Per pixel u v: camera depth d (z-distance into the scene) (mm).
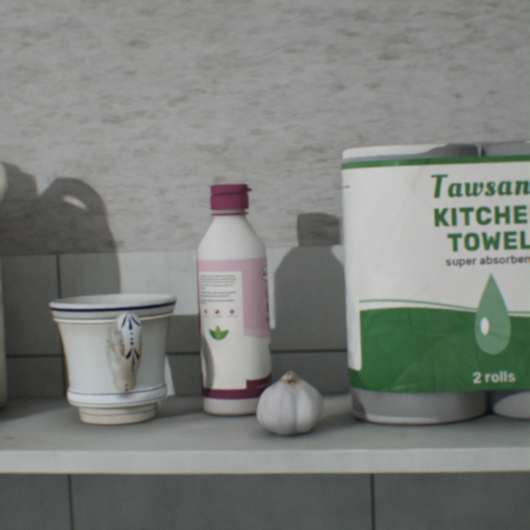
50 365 1155
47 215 1158
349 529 1119
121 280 1139
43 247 1160
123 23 1136
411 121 1101
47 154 1154
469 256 921
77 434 950
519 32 1081
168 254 1131
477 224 919
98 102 1144
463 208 919
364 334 948
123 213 1146
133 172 1142
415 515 1109
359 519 1117
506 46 1084
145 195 1142
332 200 1115
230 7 1120
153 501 1146
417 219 920
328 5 1106
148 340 983
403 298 925
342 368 1112
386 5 1098
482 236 920
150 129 1138
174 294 1132
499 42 1085
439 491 1104
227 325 999
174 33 1129
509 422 928
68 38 1145
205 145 1131
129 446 895
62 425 992
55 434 953
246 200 1017
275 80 1117
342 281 1108
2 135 1160
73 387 995
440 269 921
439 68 1094
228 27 1121
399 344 928
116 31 1138
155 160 1139
